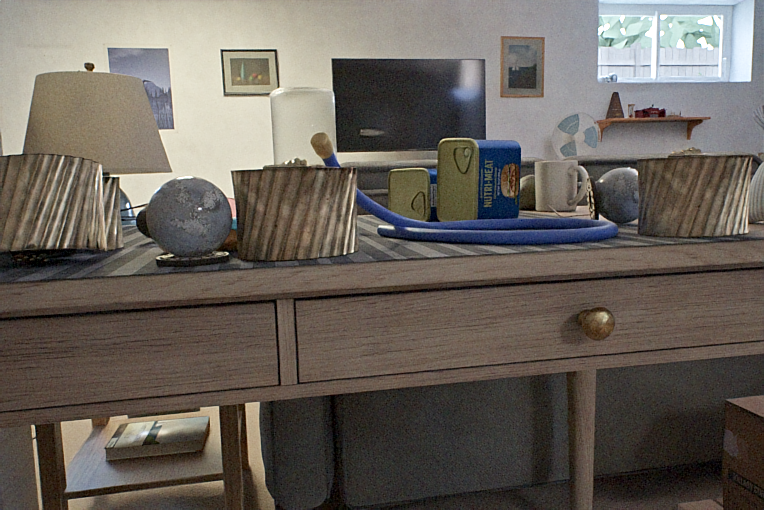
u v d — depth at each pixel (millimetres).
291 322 586
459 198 871
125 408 565
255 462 1838
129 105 1314
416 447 1424
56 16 4201
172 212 537
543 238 626
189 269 533
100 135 1263
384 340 603
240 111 4498
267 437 1405
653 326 660
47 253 568
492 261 576
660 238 656
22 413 548
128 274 514
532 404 1463
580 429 1350
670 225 660
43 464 1308
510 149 864
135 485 1360
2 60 4168
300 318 585
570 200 1162
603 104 5042
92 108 1264
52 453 1309
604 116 5055
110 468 1437
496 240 639
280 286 540
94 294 511
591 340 647
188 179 556
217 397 580
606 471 1538
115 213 723
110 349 555
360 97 4294
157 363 564
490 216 862
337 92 4260
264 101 4523
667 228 661
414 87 4360
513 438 1462
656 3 5267
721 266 670
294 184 559
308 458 1383
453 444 1440
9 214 539
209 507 1593
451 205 887
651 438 1543
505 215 877
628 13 5294
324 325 590
